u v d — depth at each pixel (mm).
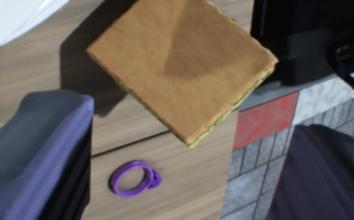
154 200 247
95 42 143
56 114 56
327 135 62
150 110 135
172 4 139
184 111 132
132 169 219
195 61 134
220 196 288
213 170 262
